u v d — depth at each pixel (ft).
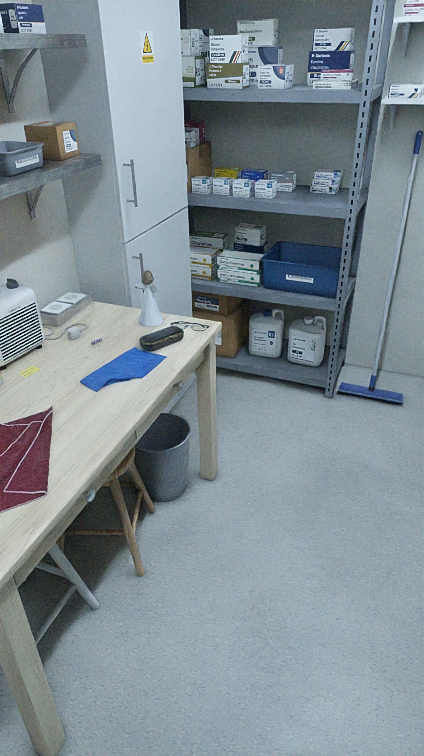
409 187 8.227
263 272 8.898
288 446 8.322
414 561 6.465
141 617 5.889
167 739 4.871
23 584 6.277
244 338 10.483
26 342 5.770
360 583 6.213
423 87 7.391
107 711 5.080
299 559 6.509
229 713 5.045
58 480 4.209
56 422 4.857
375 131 8.218
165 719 5.011
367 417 8.932
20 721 5.024
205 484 7.634
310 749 4.787
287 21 7.943
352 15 7.616
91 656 5.530
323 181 8.425
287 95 7.244
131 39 6.095
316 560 6.493
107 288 7.246
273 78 7.433
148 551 6.646
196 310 9.923
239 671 5.373
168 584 6.238
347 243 7.935
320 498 7.367
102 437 4.660
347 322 9.983
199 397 6.968
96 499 7.419
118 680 5.319
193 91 7.676
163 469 6.969
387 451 8.188
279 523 6.997
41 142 5.619
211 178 8.558
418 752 4.762
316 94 7.108
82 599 6.092
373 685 5.244
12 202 5.953
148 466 6.959
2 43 4.454
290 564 6.449
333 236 9.281
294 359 9.799
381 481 7.634
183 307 8.888
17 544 3.678
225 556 6.562
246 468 7.907
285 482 7.644
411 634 5.682
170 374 5.531
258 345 9.947
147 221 7.208
